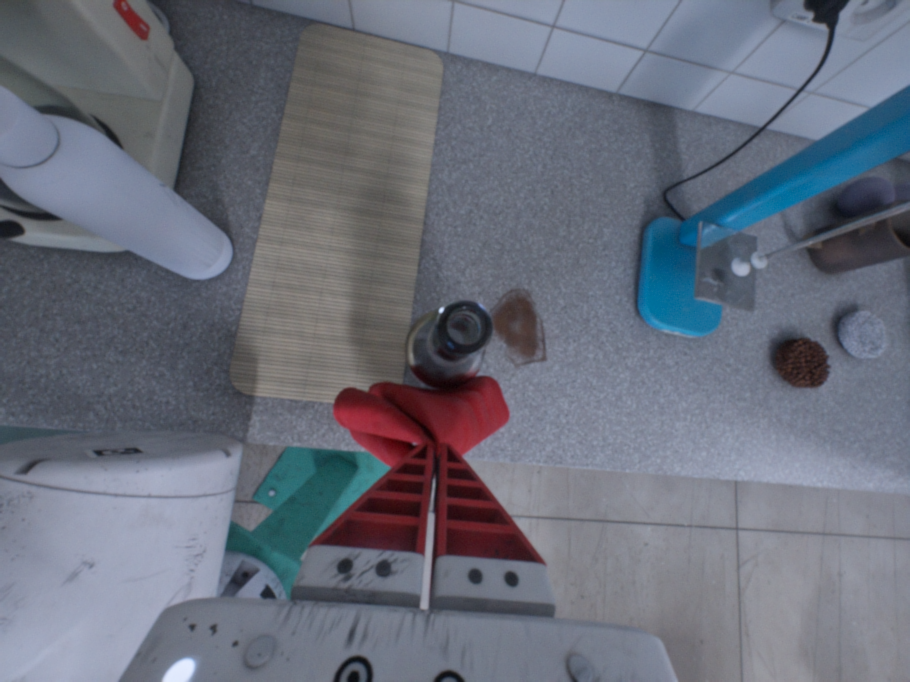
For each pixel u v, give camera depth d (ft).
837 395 1.732
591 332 1.575
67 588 0.681
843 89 1.659
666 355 1.617
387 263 1.465
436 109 1.609
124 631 0.738
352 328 1.403
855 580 4.895
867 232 1.594
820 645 4.672
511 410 1.464
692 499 4.694
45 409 1.209
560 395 1.508
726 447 1.595
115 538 0.732
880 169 2.007
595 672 0.262
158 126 1.277
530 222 1.609
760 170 1.869
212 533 0.914
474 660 0.257
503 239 1.575
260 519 3.863
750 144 1.885
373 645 0.256
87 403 1.231
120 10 1.070
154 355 1.286
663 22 1.450
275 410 1.322
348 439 1.347
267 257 1.392
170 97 1.312
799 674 4.568
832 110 1.773
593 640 0.282
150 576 0.774
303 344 1.364
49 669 0.666
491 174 1.614
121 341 1.276
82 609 0.694
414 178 1.541
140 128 1.264
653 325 1.582
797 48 1.499
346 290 1.422
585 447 1.491
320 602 0.283
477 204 1.580
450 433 0.645
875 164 1.010
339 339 1.389
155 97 1.259
